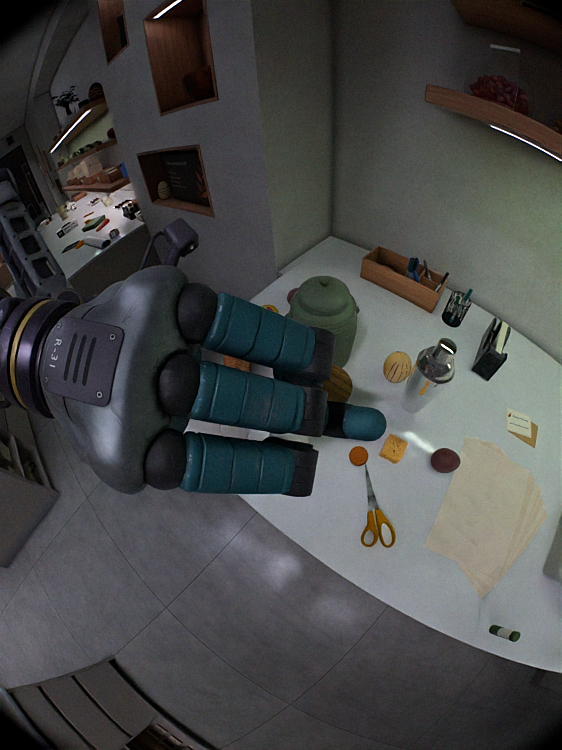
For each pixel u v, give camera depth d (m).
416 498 0.537
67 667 0.598
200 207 1.000
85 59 0.571
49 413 0.131
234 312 0.130
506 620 0.328
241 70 0.387
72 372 0.087
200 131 0.627
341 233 1.065
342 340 0.596
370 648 0.899
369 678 0.785
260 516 1.345
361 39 0.359
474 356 0.735
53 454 1.511
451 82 0.353
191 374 0.117
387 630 0.950
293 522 0.528
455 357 0.736
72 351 0.087
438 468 0.533
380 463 0.588
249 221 0.849
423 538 0.486
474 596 0.388
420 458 0.586
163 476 0.107
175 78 0.535
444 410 0.648
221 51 0.344
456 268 0.826
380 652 0.877
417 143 0.582
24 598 0.823
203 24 0.366
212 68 0.401
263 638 0.964
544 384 0.665
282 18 0.266
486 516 0.486
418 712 0.574
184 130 0.652
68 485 1.391
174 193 1.087
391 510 0.528
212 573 1.167
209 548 1.244
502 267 0.689
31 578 0.943
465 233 0.708
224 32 0.285
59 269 0.327
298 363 0.155
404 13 0.216
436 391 0.525
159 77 0.491
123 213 1.505
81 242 1.362
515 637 0.243
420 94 0.440
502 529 0.460
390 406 0.663
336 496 0.554
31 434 1.487
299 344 0.153
